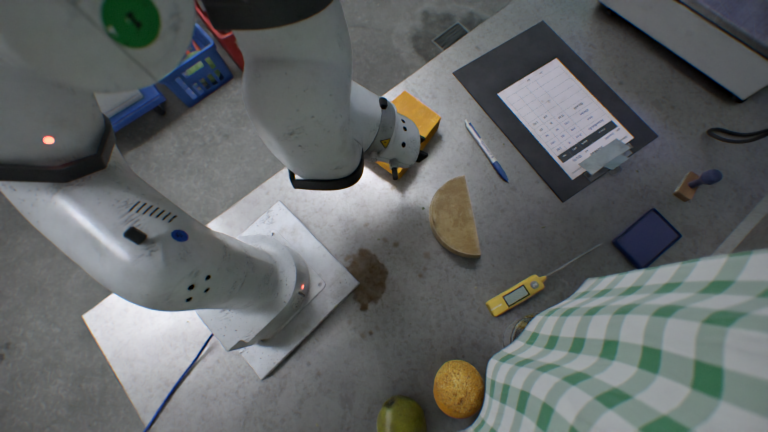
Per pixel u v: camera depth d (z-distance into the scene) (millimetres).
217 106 1582
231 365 479
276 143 250
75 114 236
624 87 609
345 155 285
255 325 412
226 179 1477
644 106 598
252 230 523
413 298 505
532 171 563
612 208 545
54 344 1287
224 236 308
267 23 179
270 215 530
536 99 598
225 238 304
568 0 666
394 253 524
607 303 215
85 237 231
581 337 209
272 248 439
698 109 596
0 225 1420
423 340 488
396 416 410
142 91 1418
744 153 572
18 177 223
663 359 144
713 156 570
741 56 544
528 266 518
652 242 518
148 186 277
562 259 521
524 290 491
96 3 108
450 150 574
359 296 506
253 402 466
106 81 129
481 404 445
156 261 230
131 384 473
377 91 1603
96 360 1271
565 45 632
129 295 233
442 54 630
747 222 533
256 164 1497
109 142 261
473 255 495
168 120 1561
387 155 385
